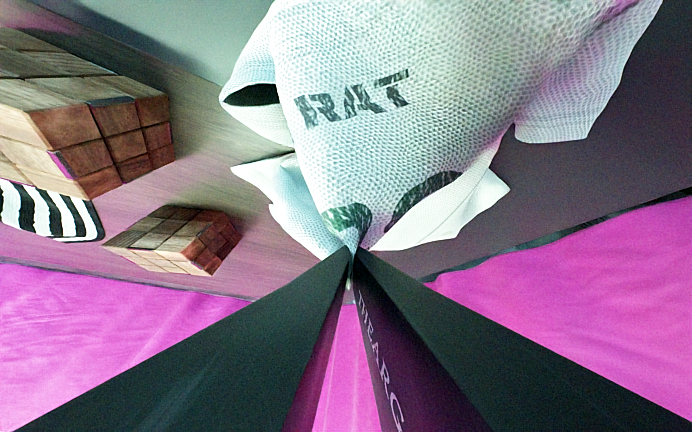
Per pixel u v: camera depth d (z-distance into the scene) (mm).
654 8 77
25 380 382
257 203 220
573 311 195
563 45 63
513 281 246
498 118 70
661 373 145
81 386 402
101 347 446
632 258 179
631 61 102
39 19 104
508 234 236
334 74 74
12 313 430
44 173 105
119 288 534
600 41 86
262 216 240
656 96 114
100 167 117
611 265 188
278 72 75
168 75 122
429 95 74
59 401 380
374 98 75
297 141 73
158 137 144
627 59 92
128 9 99
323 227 95
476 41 67
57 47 113
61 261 440
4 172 106
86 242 343
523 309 225
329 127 70
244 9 96
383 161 69
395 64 75
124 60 117
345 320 552
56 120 87
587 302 194
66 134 93
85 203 242
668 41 95
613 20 81
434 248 276
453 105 72
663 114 121
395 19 72
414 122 73
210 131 151
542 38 62
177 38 107
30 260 452
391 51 74
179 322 526
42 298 461
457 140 70
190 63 116
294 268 376
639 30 82
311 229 93
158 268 223
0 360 384
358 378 397
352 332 511
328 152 67
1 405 356
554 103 108
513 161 155
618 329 171
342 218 63
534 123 116
